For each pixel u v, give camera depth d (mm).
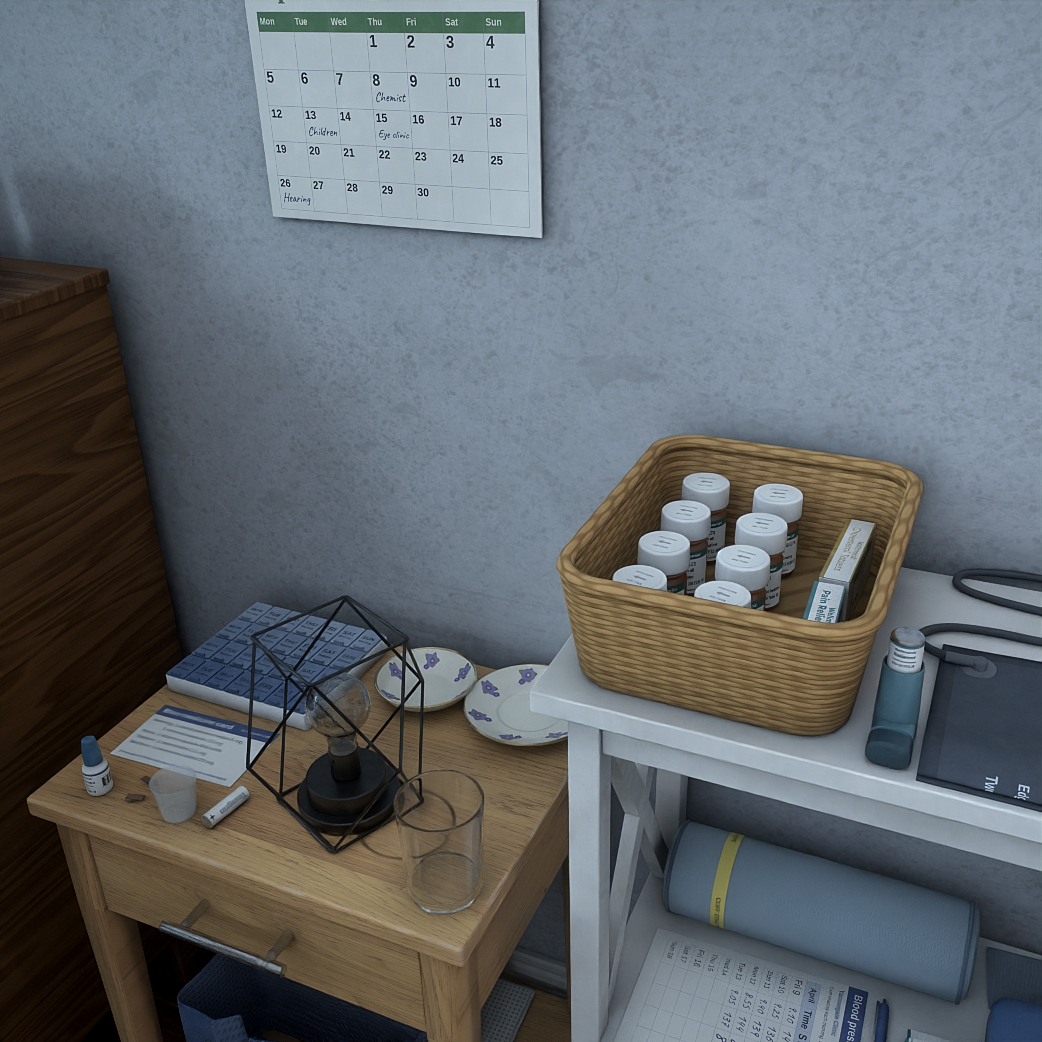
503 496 1181
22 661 1235
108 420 1291
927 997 1072
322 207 1109
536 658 1259
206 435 1323
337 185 1091
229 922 1066
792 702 774
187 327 1262
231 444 1313
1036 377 907
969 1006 1062
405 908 951
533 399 1113
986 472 957
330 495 1283
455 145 1022
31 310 1157
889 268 918
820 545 1000
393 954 979
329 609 1364
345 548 1309
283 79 1066
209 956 1654
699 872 1114
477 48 974
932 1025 1045
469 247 1070
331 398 1220
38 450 1205
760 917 1090
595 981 997
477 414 1149
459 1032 984
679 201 966
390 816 1051
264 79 1075
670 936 1141
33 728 1267
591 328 1053
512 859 998
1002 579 993
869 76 863
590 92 957
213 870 1008
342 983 1031
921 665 769
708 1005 1067
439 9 973
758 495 954
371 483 1249
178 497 1389
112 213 1235
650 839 1113
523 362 1100
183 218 1198
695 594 812
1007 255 877
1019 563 980
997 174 856
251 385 1260
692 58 911
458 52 983
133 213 1223
